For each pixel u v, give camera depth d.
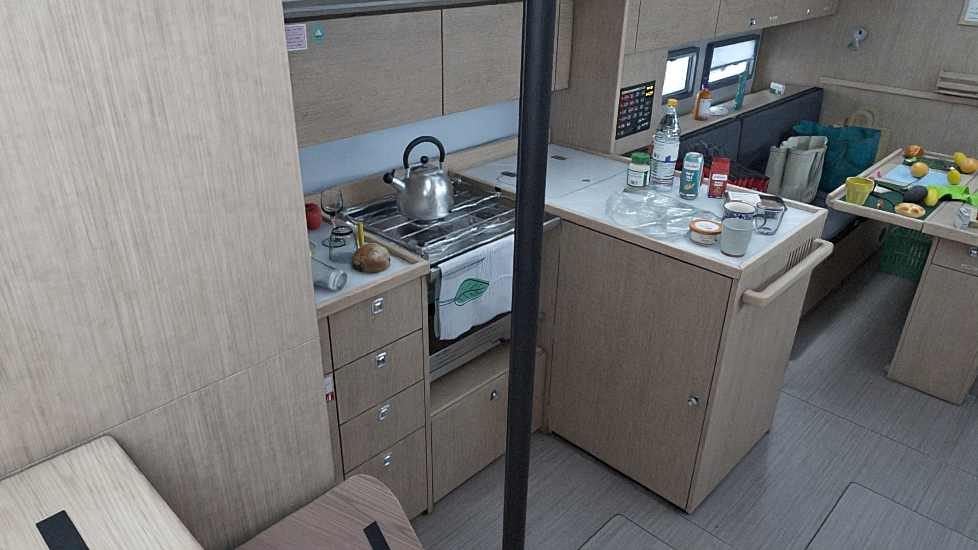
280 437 0.605
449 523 2.208
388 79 2.097
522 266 0.925
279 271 0.546
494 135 2.793
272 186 0.516
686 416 2.102
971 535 2.196
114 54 0.410
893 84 3.907
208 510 0.573
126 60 0.415
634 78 2.712
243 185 0.499
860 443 2.584
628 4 2.476
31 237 0.410
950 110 3.757
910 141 3.938
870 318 3.424
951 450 2.556
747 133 3.515
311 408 0.620
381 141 2.381
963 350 2.718
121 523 0.410
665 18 2.699
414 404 2.000
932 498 2.337
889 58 3.880
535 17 0.780
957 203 2.857
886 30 3.848
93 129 0.415
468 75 2.334
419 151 2.525
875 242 4.017
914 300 2.786
